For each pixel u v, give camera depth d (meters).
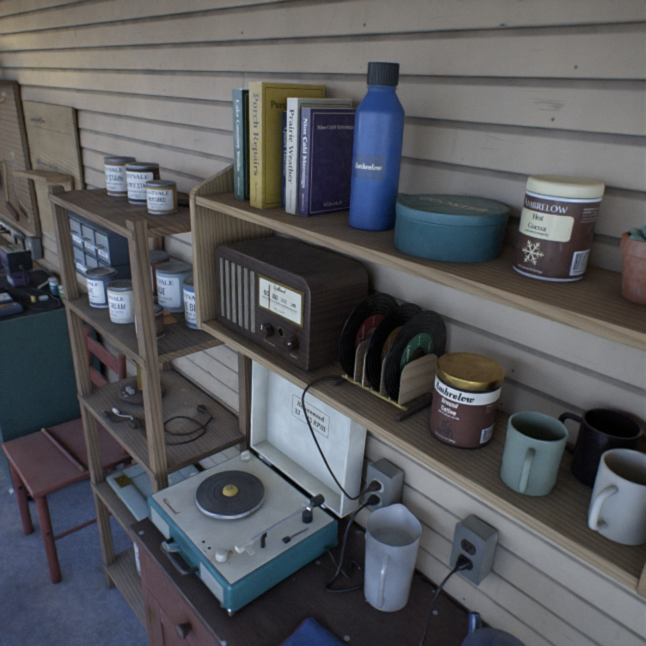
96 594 2.158
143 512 1.819
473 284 0.751
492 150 0.925
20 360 2.323
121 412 1.771
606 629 0.977
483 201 0.911
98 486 1.983
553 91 0.833
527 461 0.754
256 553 1.227
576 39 0.793
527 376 0.973
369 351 0.975
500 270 0.800
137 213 1.407
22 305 2.398
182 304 1.657
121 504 1.904
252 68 1.325
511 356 0.991
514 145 0.896
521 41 0.850
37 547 2.361
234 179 1.202
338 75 1.142
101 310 1.649
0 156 3.005
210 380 1.869
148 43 1.650
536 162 0.873
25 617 2.055
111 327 1.540
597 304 0.684
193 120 1.569
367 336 1.083
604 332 0.636
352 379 1.075
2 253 2.546
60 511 2.561
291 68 1.227
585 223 0.731
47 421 2.485
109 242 1.844
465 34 0.917
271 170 1.111
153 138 1.764
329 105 1.062
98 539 2.415
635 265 0.673
